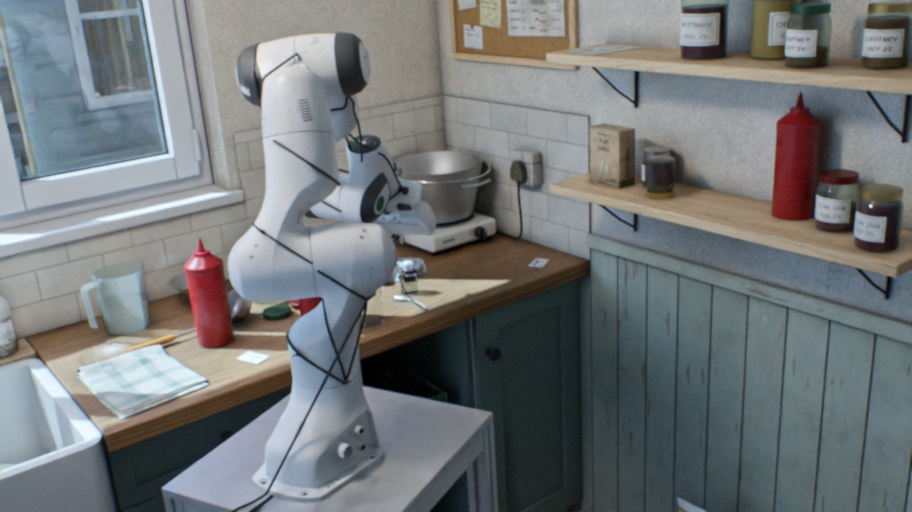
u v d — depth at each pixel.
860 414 1.773
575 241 2.311
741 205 1.808
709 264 1.990
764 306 1.891
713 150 1.904
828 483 1.875
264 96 1.344
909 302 1.641
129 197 2.221
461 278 2.220
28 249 1.985
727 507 2.123
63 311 2.075
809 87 1.691
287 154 1.318
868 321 1.692
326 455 1.365
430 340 2.288
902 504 1.749
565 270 2.239
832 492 1.873
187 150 2.263
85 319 2.111
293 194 1.316
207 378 1.776
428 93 2.588
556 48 2.189
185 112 2.238
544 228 2.397
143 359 1.841
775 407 1.935
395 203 1.863
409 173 2.569
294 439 1.347
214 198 2.231
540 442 2.401
